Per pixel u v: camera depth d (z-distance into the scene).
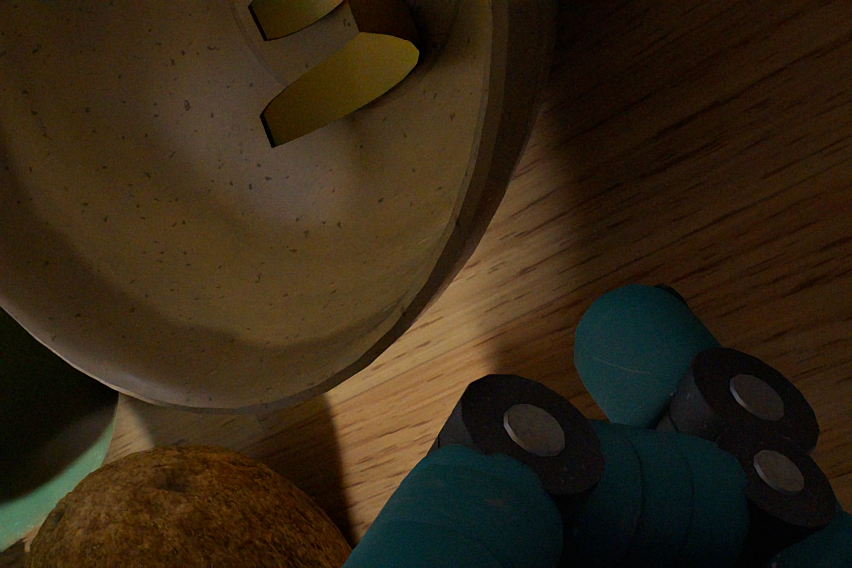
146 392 0.313
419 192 0.330
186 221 0.360
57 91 0.363
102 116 0.367
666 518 0.147
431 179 0.328
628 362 0.192
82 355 0.323
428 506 0.130
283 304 0.332
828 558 0.154
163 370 0.318
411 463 0.389
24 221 0.348
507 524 0.130
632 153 0.322
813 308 0.308
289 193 0.357
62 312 0.334
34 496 0.426
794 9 0.291
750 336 0.319
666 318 0.194
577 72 0.324
